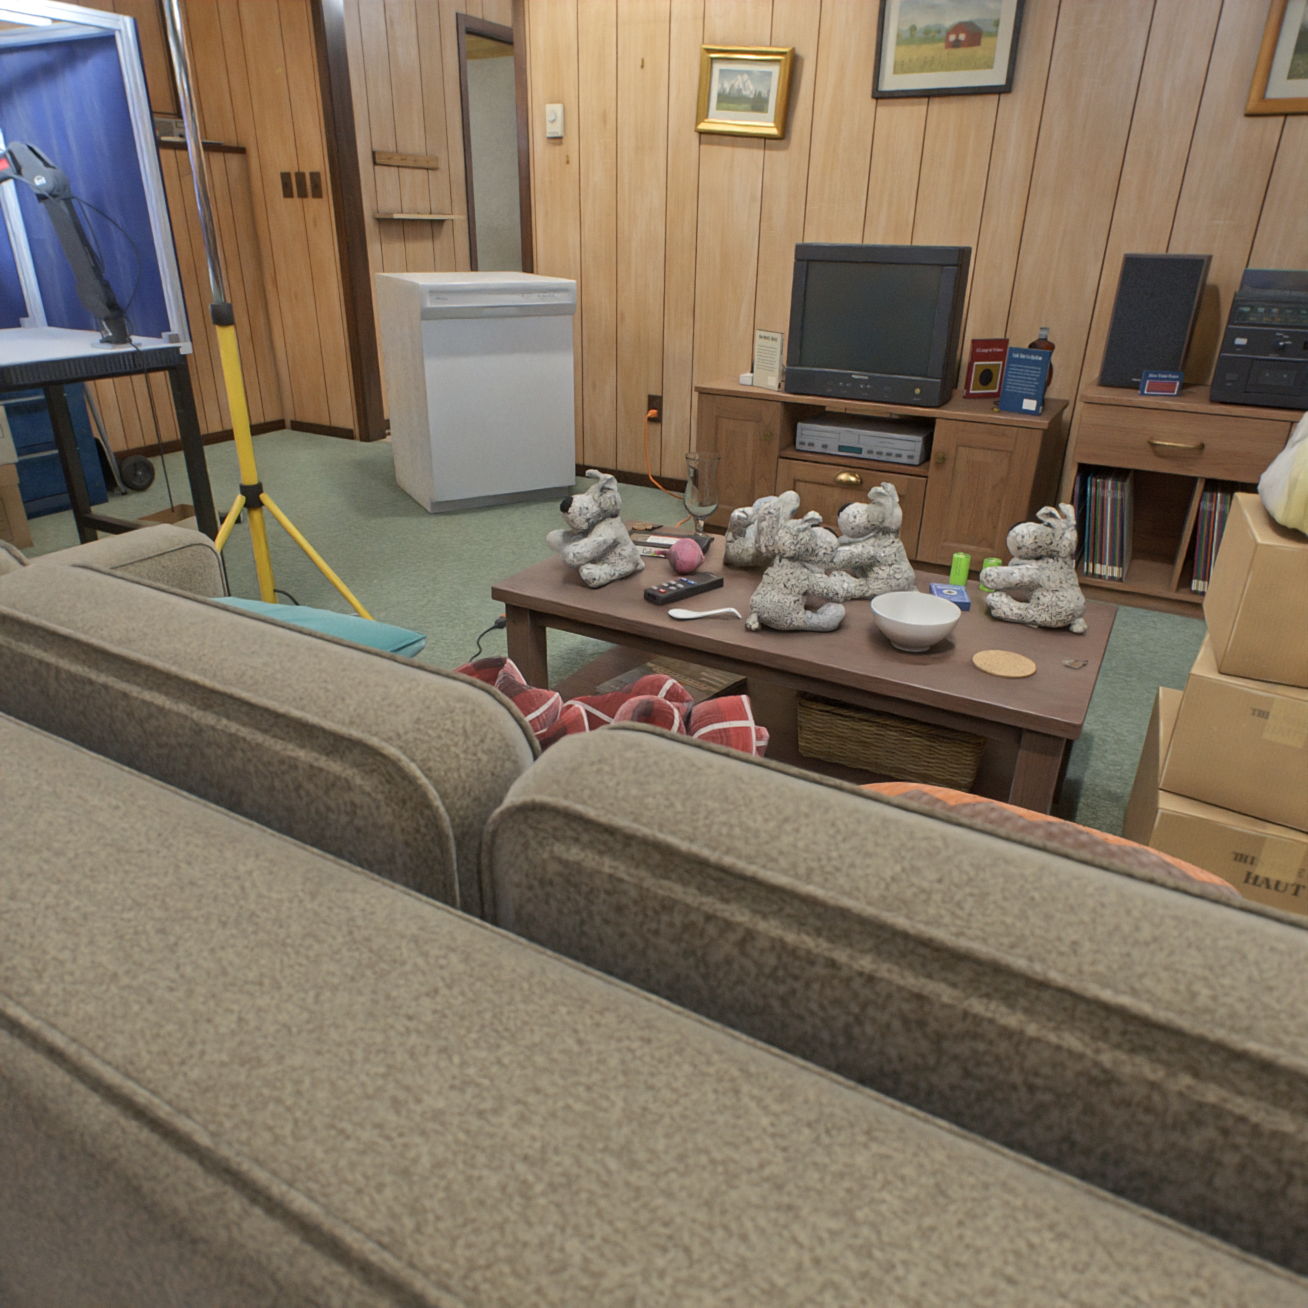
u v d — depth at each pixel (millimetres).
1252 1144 346
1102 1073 366
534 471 3863
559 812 477
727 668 1709
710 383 3370
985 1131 405
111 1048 410
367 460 4604
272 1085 386
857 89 3239
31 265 2693
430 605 2893
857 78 3227
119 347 2341
